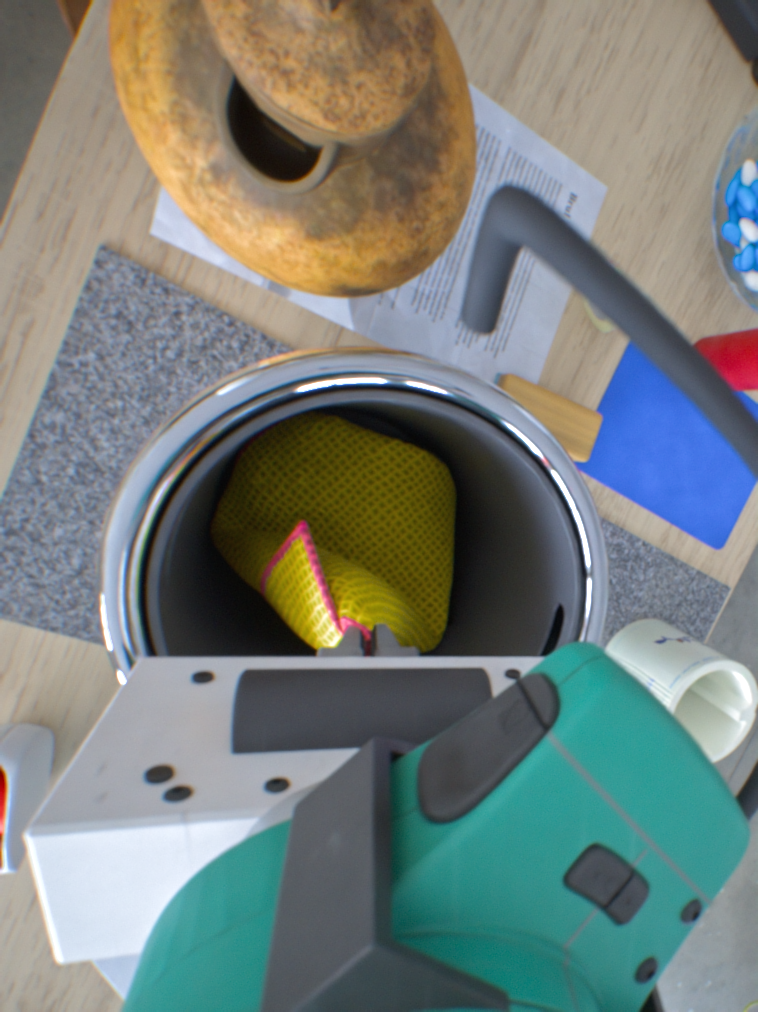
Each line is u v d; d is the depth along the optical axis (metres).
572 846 0.112
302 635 0.315
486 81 0.492
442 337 0.535
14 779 0.420
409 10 0.263
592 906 0.117
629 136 0.552
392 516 0.432
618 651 0.683
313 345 0.495
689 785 0.124
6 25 0.968
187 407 0.241
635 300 0.086
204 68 0.302
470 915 0.103
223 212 0.342
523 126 0.513
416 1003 0.087
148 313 0.443
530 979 0.102
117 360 0.443
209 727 0.172
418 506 0.442
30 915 0.530
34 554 0.456
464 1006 0.090
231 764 0.160
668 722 0.121
